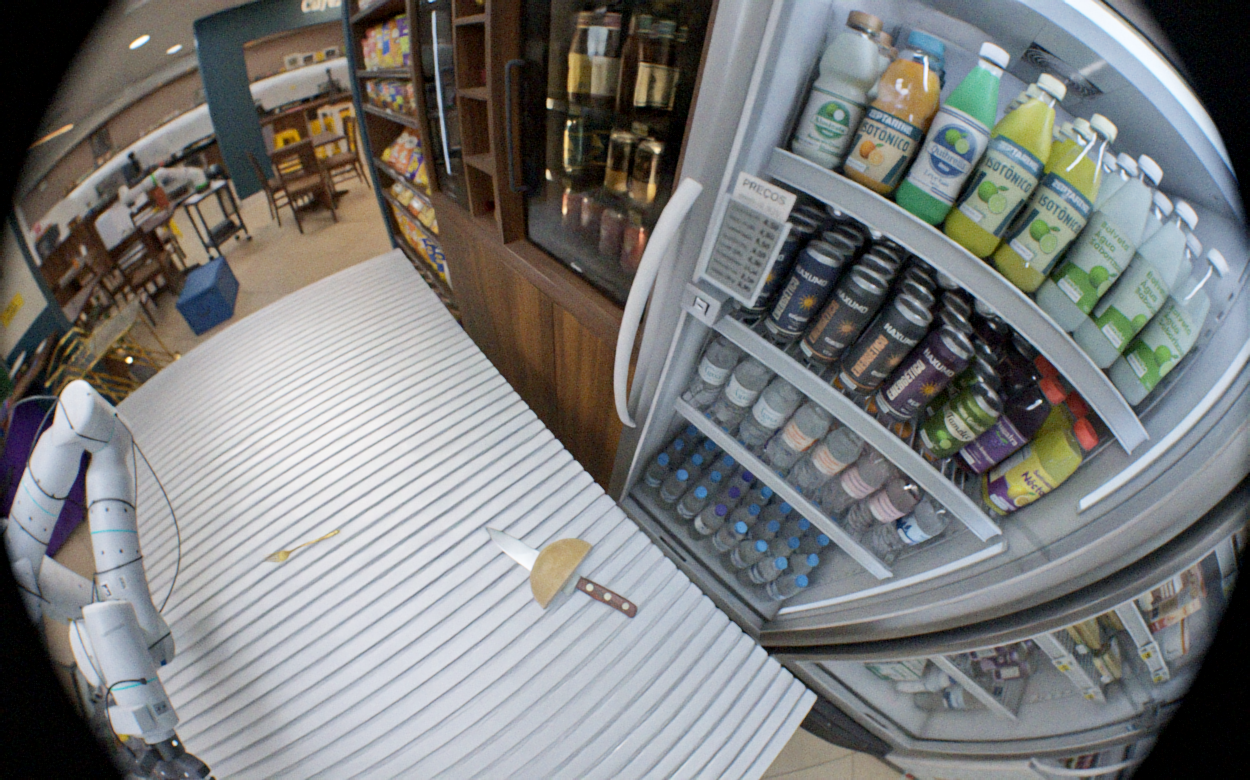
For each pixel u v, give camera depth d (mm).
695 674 489
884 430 427
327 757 280
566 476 697
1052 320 216
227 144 2334
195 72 2165
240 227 2334
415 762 326
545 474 693
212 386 654
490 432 743
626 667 487
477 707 410
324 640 410
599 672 477
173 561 367
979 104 192
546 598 512
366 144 1404
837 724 742
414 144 1272
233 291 1942
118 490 218
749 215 328
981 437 367
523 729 400
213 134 3118
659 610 555
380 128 1385
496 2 450
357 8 871
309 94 4344
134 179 2111
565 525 640
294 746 268
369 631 445
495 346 1381
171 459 496
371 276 1034
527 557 579
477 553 582
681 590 592
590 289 802
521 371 1297
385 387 765
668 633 540
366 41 968
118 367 1089
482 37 607
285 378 725
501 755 366
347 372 773
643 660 506
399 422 712
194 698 223
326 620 433
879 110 266
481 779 333
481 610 511
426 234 1353
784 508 865
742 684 481
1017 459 329
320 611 439
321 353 796
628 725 426
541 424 768
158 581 320
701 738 418
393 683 409
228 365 709
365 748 321
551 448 733
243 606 388
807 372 478
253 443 599
